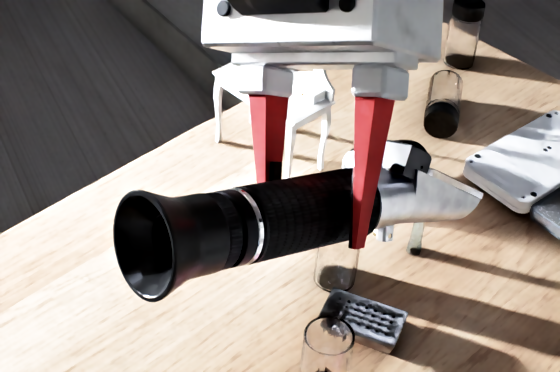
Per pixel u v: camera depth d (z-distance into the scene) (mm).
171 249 342
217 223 328
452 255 633
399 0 342
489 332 582
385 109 362
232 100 2138
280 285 604
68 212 645
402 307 595
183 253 313
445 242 643
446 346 572
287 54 371
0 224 1854
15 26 2419
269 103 382
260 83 377
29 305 578
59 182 1960
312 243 364
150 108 2176
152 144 2074
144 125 2125
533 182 672
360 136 358
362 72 352
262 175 384
